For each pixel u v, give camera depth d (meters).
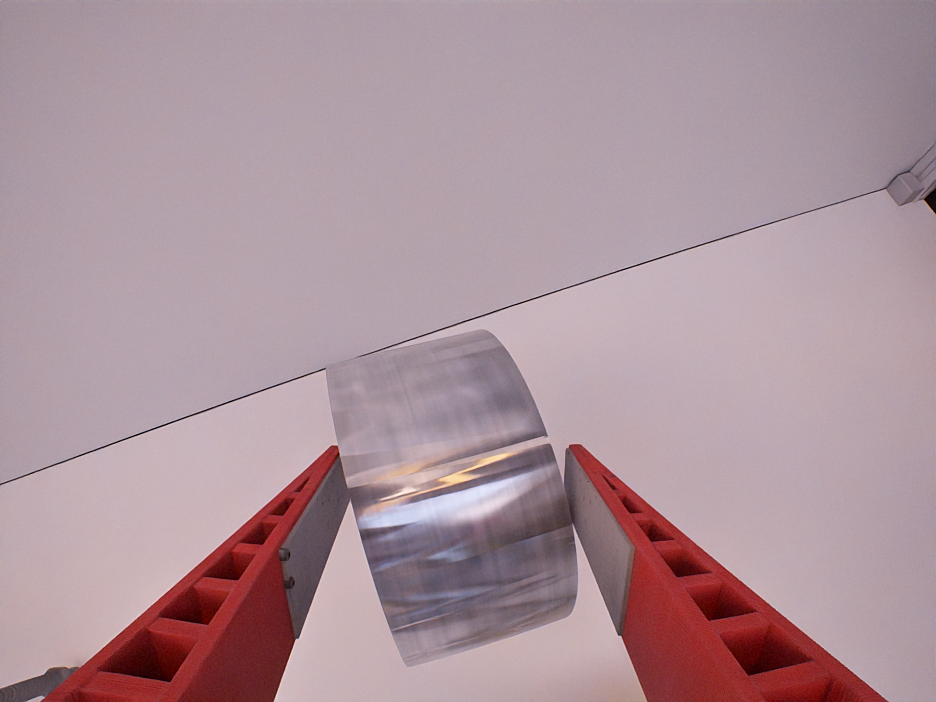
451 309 0.387
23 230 0.175
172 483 0.349
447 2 0.176
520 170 0.280
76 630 0.295
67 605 0.302
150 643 0.062
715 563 0.085
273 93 0.182
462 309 0.393
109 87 0.146
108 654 0.055
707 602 0.080
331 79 0.188
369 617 0.318
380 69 0.193
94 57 0.135
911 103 0.354
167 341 0.286
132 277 0.231
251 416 0.374
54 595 0.304
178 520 0.338
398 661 0.306
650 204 0.360
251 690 0.070
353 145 0.223
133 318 0.255
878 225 0.478
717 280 0.435
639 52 0.229
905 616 0.312
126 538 0.328
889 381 0.399
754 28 0.233
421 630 0.136
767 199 0.420
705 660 0.062
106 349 0.266
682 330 0.413
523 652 0.311
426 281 0.342
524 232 0.335
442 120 0.229
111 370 0.284
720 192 0.380
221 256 0.248
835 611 0.317
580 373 0.395
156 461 0.355
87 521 0.331
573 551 0.142
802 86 0.290
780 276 0.441
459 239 0.316
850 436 0.376
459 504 0.136
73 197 0.176
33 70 0.129
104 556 0.321
